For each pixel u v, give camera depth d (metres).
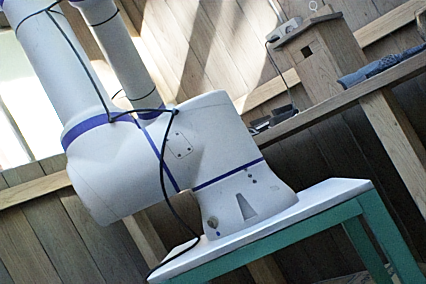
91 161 1.141
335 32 1.752
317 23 1.719
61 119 1.225
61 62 1.234
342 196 0.988
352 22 1.965
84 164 1.141
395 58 1.426
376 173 2.098
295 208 1.069
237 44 2.262
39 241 1.958
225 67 2.332
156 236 2.093
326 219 0.994
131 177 1.124
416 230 2.080
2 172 1.956
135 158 1.126
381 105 1.384
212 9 2.276
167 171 1.131
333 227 2.283
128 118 1.203
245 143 1.150
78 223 2.075
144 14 2.487
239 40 2.251
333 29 1.752
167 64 2.504
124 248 2.163
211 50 2.344
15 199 1.911
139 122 1.720
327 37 1.723
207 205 1.159
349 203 0.989
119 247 2.151
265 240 1.003
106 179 1.122
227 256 1.009
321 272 2.390
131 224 2.076
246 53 2.252
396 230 0.984
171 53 2.471
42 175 2.051
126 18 2.528
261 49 2.207
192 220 2.435
